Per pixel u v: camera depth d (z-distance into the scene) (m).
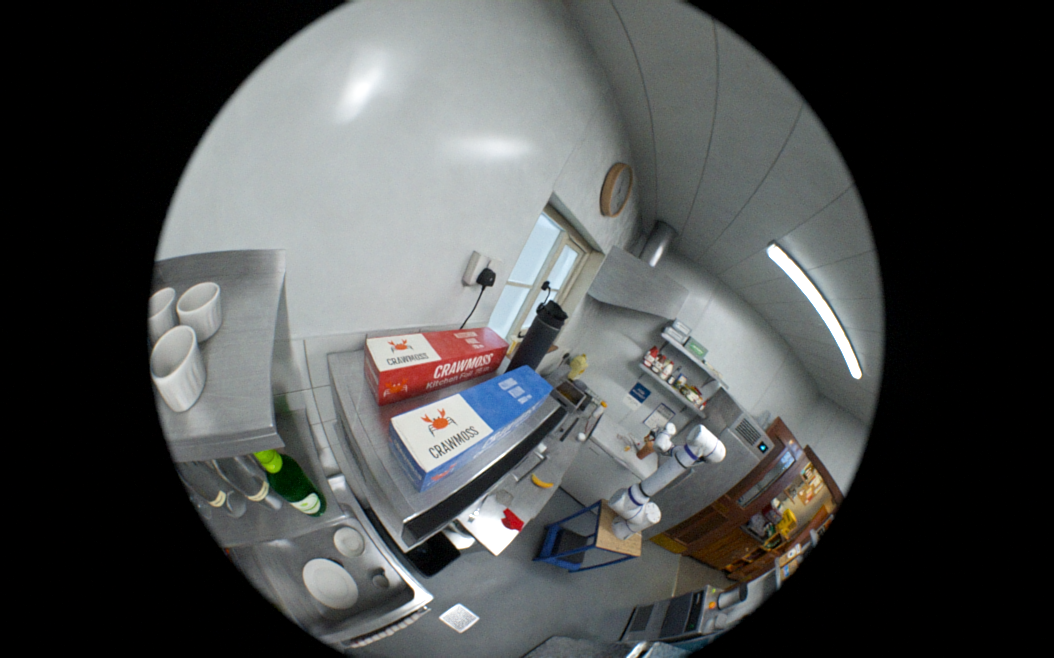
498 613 0.519
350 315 0.357
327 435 0.424
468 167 0.355
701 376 1.575
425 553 0.834
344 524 0.478
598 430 1.741
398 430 0.213
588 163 0.601
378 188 0.260
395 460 0.241
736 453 0.839
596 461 1.638
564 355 1.940
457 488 0.254
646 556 1.127
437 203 0.366
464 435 0.256
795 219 0.215
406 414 0.239
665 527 1.101
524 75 0.240
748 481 0.804
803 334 0.560
